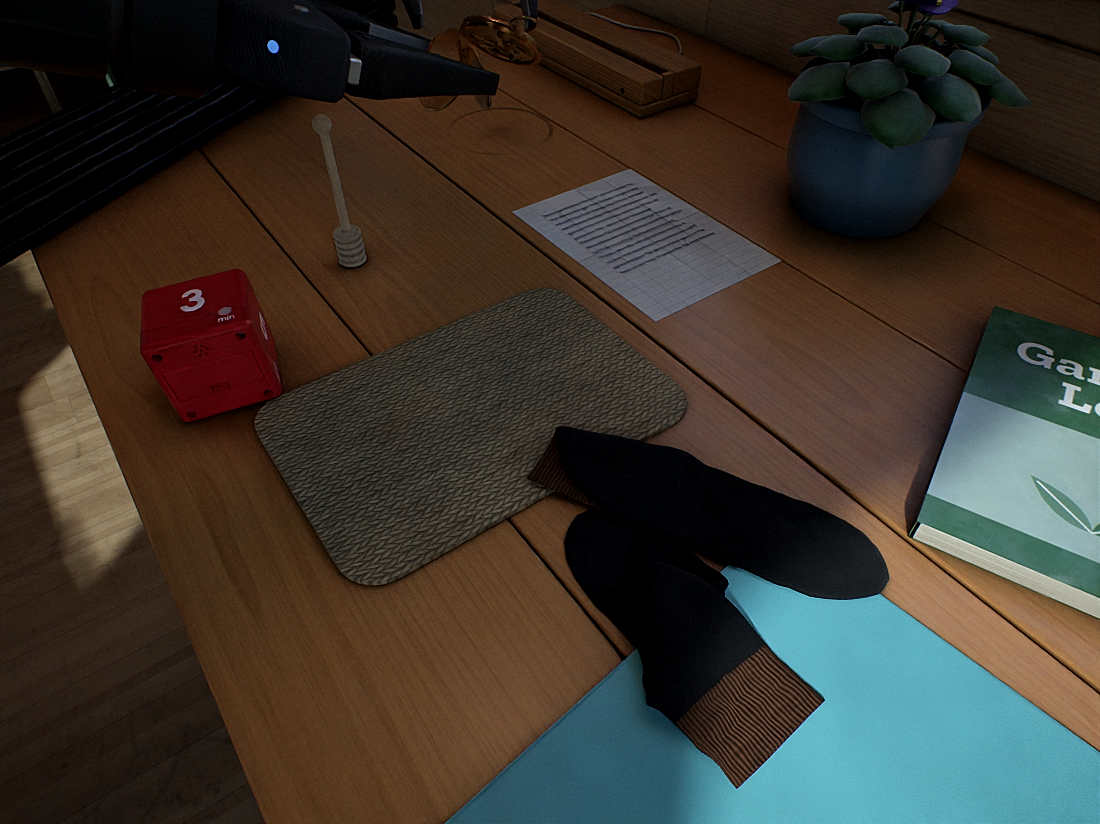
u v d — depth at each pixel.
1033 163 0.653
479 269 0.556
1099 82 0.589
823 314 0.516
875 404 0.454
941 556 0.378
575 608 0.358
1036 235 0.586
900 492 0.406
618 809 0.294
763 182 0.646
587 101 0.765
